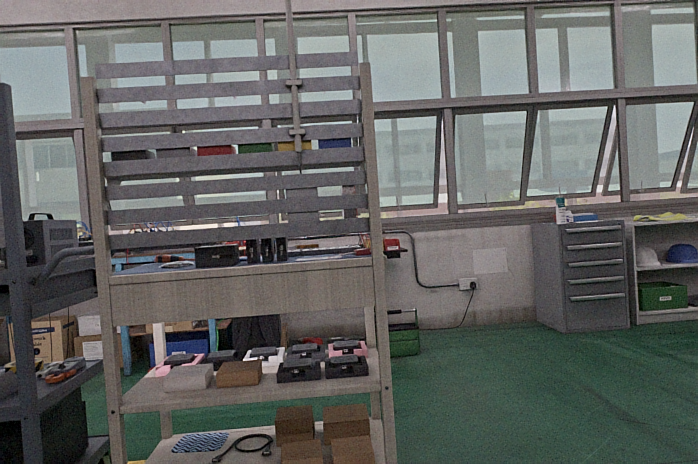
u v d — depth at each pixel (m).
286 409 1.930
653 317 3.789
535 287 4.092
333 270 1.554
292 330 4.016
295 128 1.539
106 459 1.902
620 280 3.668
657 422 2.113
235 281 1.537
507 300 4.113
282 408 1.943
